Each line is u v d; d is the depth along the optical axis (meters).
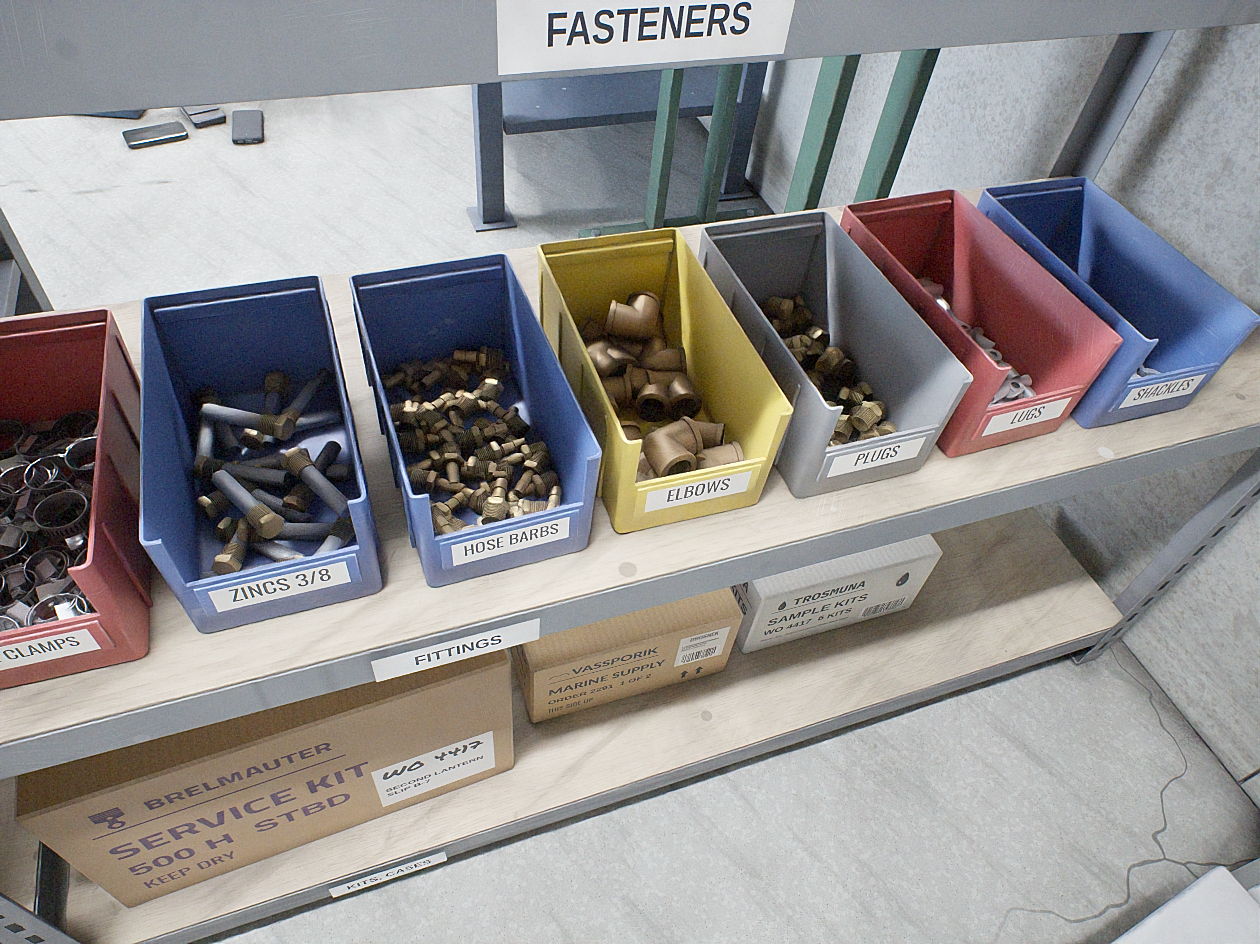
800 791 1.077
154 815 0.730
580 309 0.788
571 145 2.098
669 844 1.021
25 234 1.695
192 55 0.283
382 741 0.793
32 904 0.839
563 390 0.623
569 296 0.773
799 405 0.658
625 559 0.650
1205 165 1.002
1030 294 0.779
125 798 0.693
